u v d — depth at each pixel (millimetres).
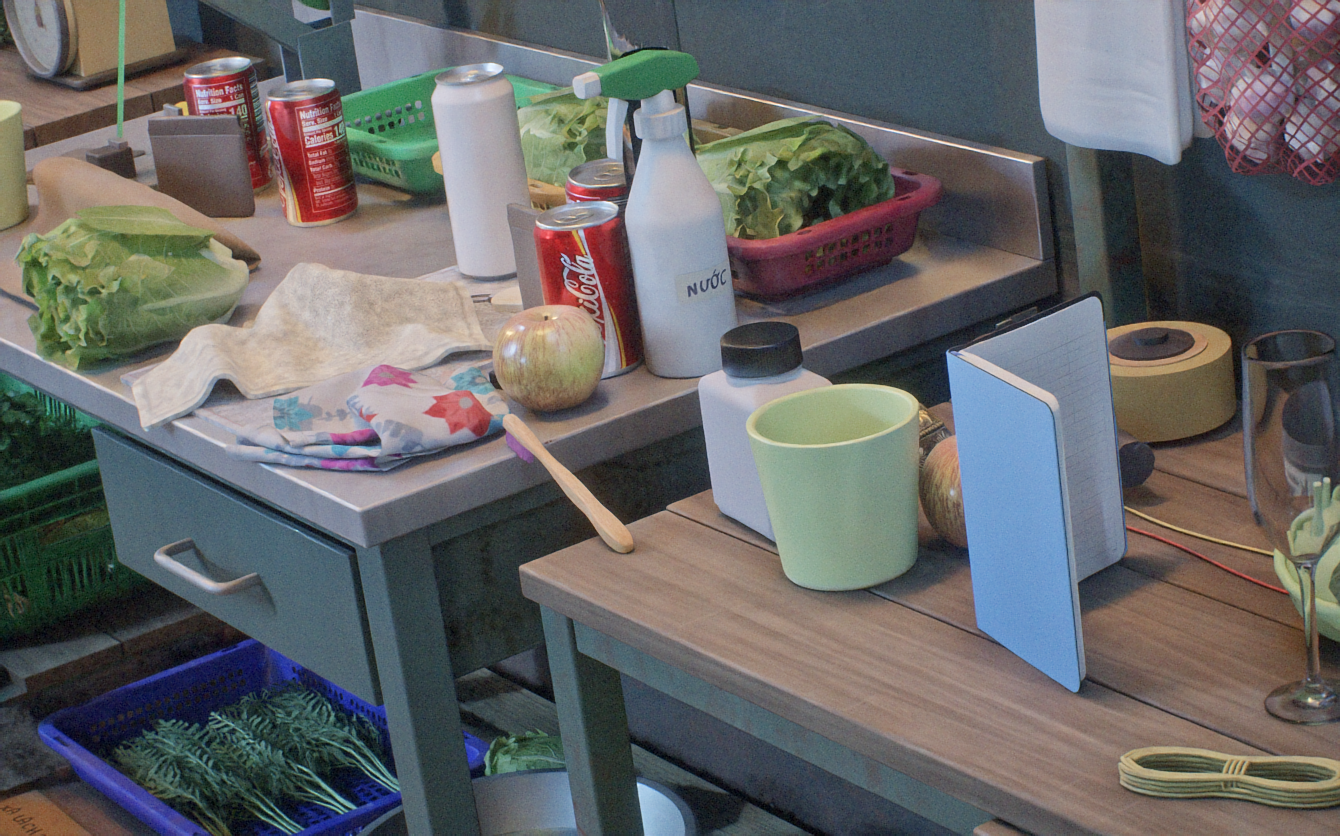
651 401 2390
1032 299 2572
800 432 2179
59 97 3549
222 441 2432
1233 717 1881
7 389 4144
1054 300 2604
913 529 2137
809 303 2550
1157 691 1927
